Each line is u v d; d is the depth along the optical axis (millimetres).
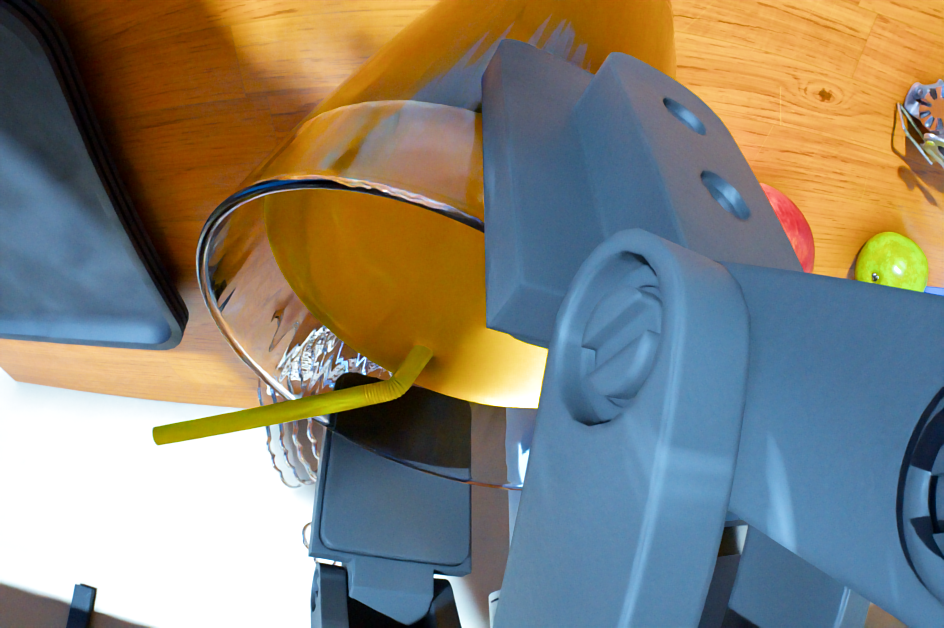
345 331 109
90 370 461
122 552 408
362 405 98
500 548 448
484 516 465
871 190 276
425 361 102
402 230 81
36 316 352
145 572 401
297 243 92
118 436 481
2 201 251
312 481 355
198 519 442
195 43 209
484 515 466
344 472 101
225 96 236
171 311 325
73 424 481
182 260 333
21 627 341
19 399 489
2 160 225
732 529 108
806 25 196
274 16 204
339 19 209
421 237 81
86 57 201
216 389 479
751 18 200
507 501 474
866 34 192
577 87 58
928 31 182
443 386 113
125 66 211
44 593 365
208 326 395
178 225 307
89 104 208
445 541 101
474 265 82
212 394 488
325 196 80
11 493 419
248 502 458
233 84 231
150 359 438
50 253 295
